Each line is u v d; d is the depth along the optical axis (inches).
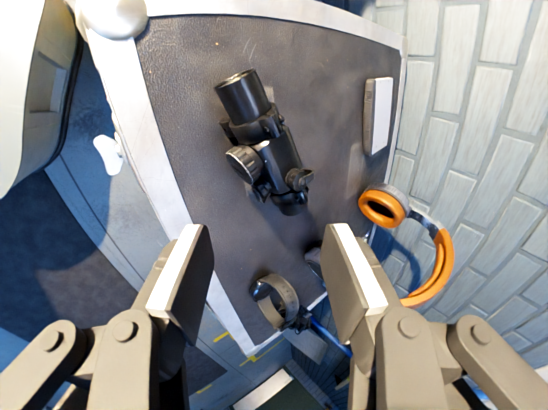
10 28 4.60
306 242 12.51
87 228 20.85
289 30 5.63
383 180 16.66
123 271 26.53
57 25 7.14
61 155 15.89
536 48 5.85
